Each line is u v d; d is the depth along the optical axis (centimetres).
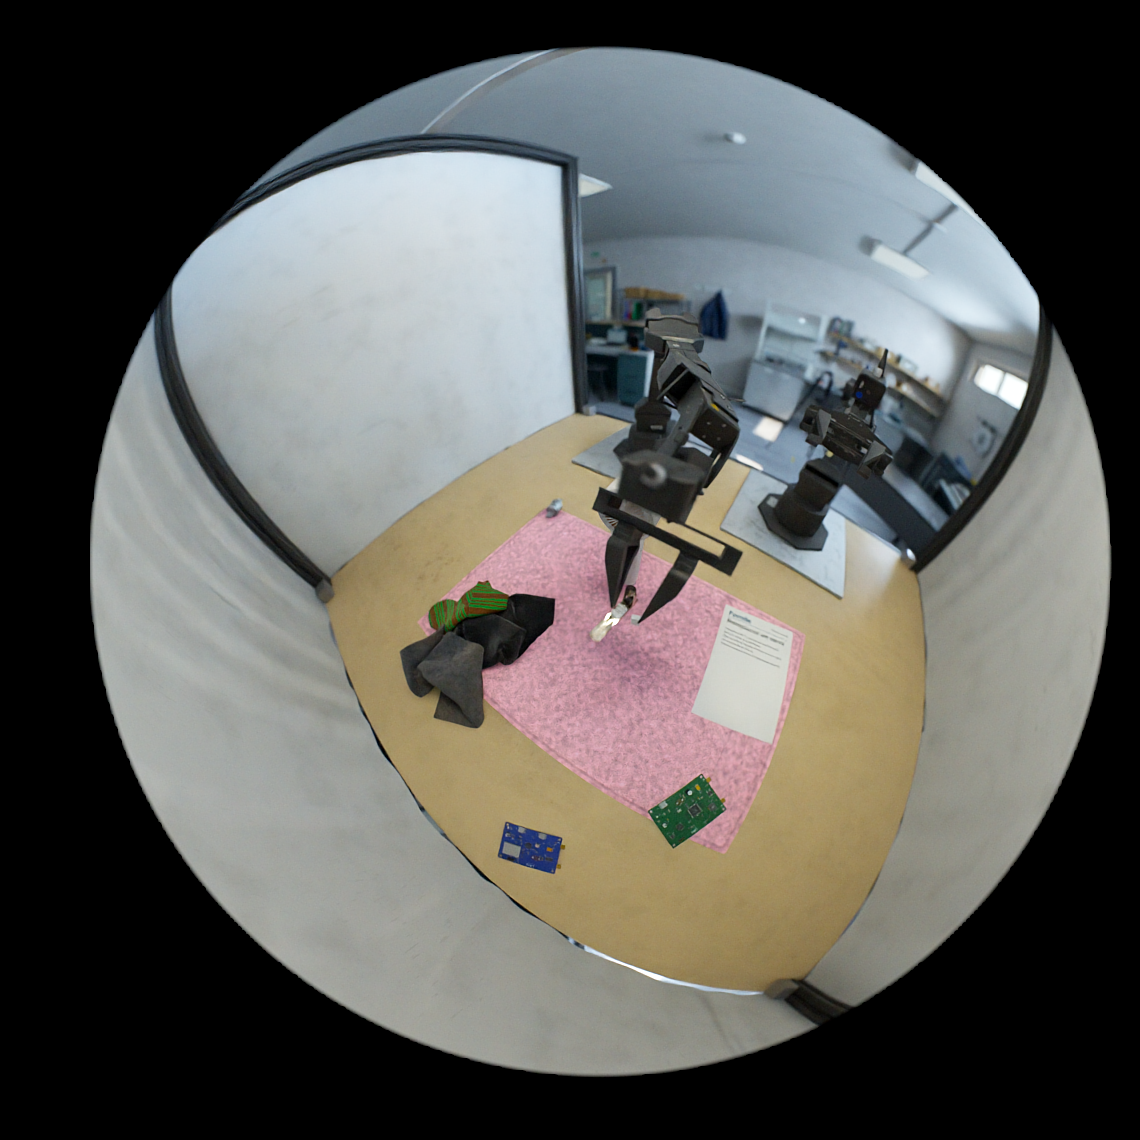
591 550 54.1
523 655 40.9
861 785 22.7
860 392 23.1
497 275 44.5
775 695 35.0
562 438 85.8
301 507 38.2
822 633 41.1
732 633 42.2
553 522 59.4
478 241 34.0
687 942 12.3
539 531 57.8
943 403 140.2
